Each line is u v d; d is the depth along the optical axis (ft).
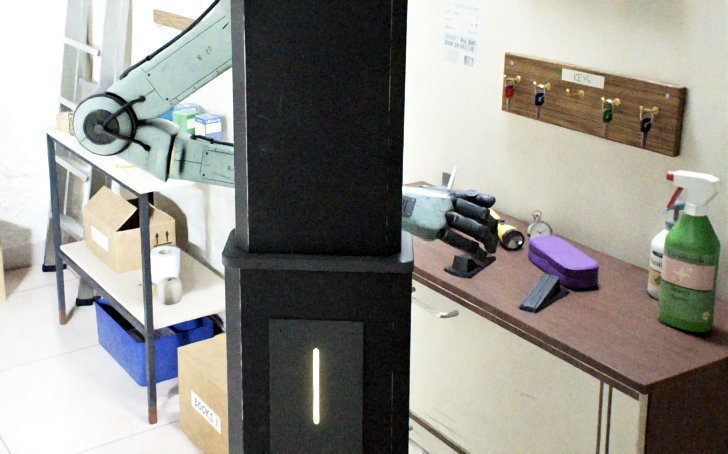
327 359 4.545
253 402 4.648
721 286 5.765
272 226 4.459
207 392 9.381
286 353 4.557
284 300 4.495
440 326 6.094
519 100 6.798
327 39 4.206
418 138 7.881
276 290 4.485
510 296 5.753
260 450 4.712
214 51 4.981
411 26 7.751
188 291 10.749
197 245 11.802
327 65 4.236
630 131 6.056
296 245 4.472
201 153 5.169
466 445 6.061
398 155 4.359
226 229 11.072
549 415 5.409
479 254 5.072
